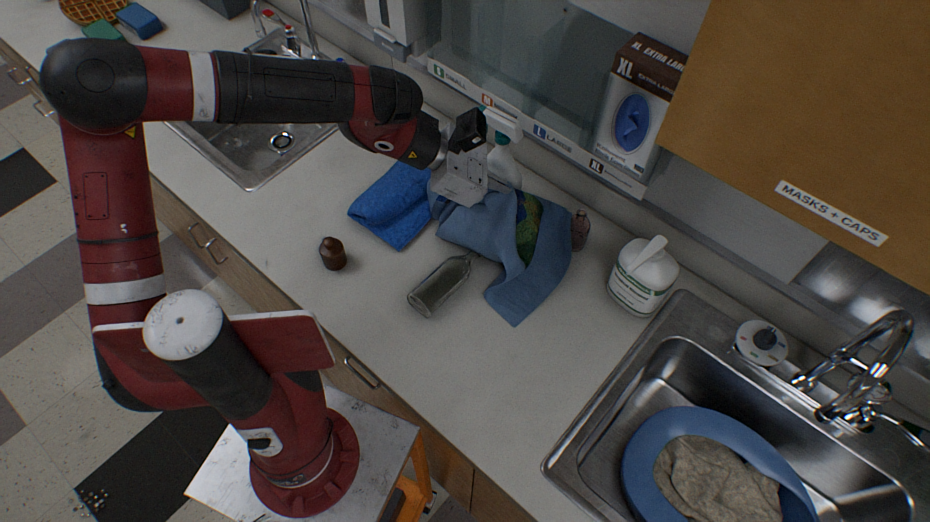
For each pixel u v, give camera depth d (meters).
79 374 2.097
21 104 2.832
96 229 0.835
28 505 1.865
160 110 0.725
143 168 0.879
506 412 1.100
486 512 1.523
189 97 0.729
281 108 0.790
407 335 1.186
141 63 0.696
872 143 0.511
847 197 0.560
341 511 1.092
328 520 1.084
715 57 0.558
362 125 0.960
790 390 1.112
